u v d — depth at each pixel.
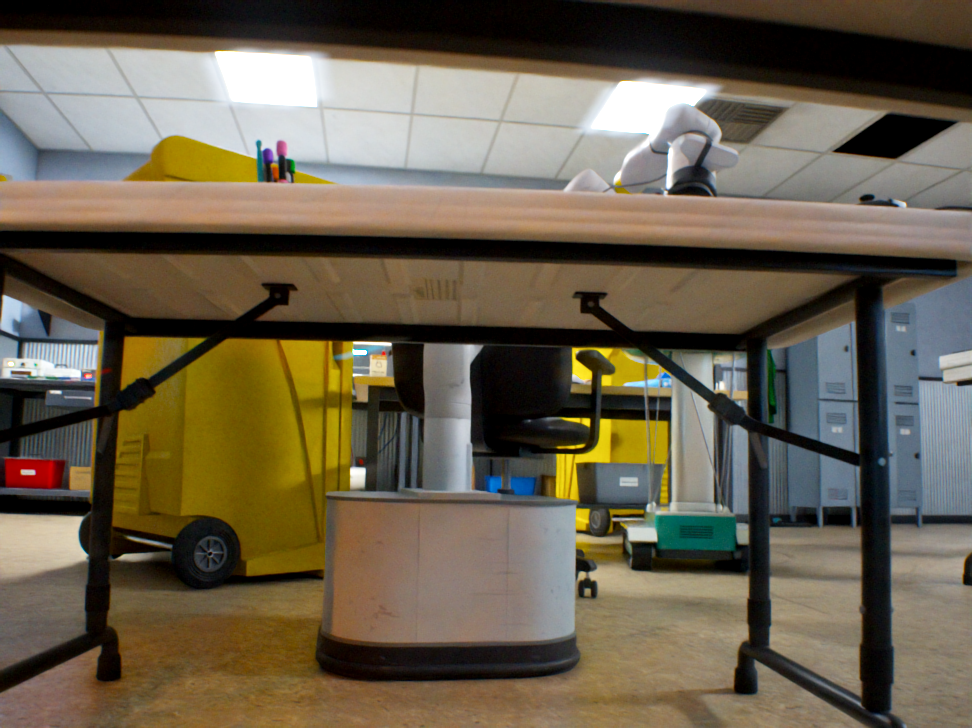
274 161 5.978
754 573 1.168
